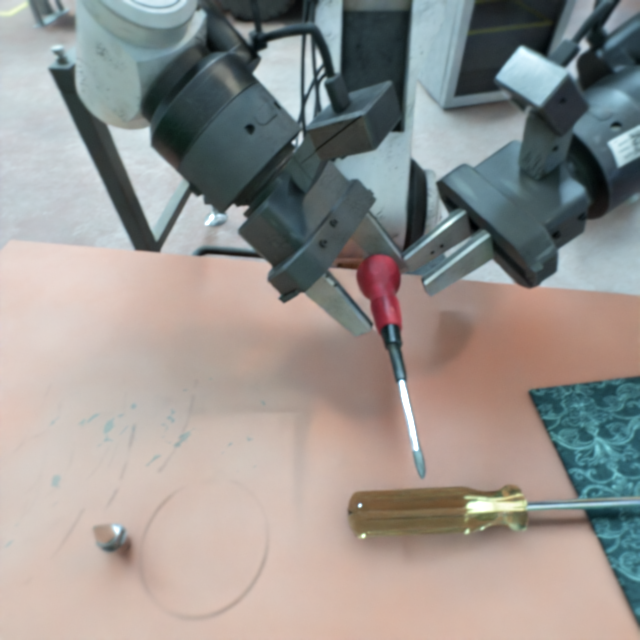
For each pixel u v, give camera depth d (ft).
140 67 0.873
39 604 0.999
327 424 1.257
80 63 0.981
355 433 1.239
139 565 1.044
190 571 1.034
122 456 1.211
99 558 1.055
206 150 0.934
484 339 1.430
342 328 1.470
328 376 1.356
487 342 1.423
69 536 1.087
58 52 2.366
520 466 1.171
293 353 1.412
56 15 9.168
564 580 1.007
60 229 4.881
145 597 1.003
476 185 1.111
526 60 0.856
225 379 1.357
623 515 1.078
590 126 0.992
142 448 1.224
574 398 1.277
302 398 1.311
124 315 1.525
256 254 1.805
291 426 1.256
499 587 1.001
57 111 6.591
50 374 1.382
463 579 1.012
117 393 1.334
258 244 1.066
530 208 1.033
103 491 1.153
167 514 1.114
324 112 0.874
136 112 0.990
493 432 1.232
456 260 1.097
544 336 1.433
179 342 1.448
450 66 5.875
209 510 1.118
